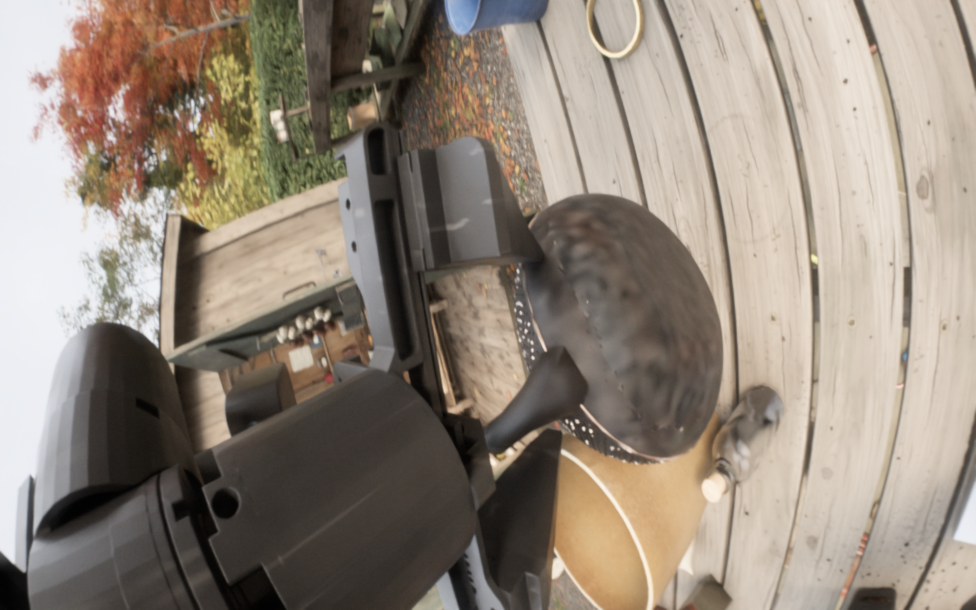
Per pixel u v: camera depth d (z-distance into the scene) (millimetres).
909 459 87
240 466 53
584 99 312
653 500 184
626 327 135
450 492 76
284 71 3631
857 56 85
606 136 303
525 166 1766
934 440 67
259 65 3453
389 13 2122
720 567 274
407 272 96
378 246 88
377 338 96
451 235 98
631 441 137
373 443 70
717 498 169
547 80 349
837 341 147
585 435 151
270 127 3545
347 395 79
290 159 3735
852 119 104
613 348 135
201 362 1243
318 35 1567
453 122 2372
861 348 128
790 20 118
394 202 93
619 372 133
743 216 202
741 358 229
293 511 52
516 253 100
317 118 2505
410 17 1997
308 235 1797
